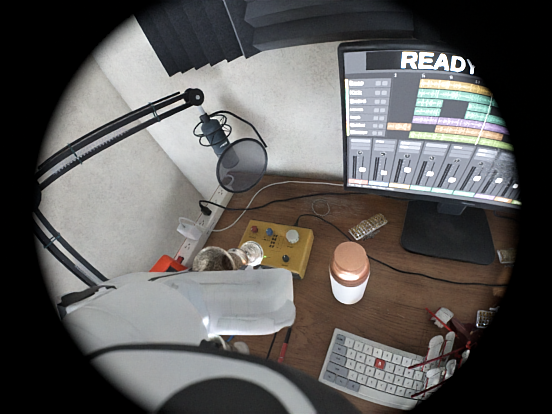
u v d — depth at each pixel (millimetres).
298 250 528
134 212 868
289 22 368
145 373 51
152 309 115
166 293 134
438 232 497
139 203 884
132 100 731
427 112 295
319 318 472
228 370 56
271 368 59
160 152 939
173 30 440
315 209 649
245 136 702
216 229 705
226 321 154
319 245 577
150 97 690
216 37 438
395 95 294
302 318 482
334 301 485
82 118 623
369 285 485
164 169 974
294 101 534
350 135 382
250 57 472
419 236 506
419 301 435
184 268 547
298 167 739
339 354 402
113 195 776
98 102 660
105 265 776
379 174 434
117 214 801
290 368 62
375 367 374
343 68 290
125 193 820
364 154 406
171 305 127
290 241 537
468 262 443
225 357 61
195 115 697
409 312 428
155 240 984
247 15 360
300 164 723
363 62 273
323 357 424
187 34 433
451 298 417
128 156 807
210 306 170
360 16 316
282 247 545
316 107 527
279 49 435
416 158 369
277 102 553
